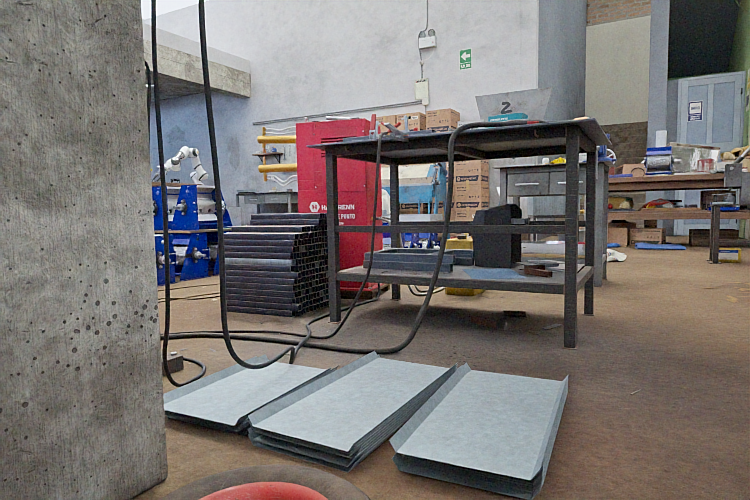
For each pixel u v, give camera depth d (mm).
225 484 802
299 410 1217
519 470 910
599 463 1027
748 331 2050
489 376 1418
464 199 7322
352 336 2090
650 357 1728
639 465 1016
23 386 757
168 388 1513
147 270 939
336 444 1038
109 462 881
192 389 1376
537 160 7477
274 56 9448
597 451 1077
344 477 992
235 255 2597
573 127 1773
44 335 781
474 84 7682
